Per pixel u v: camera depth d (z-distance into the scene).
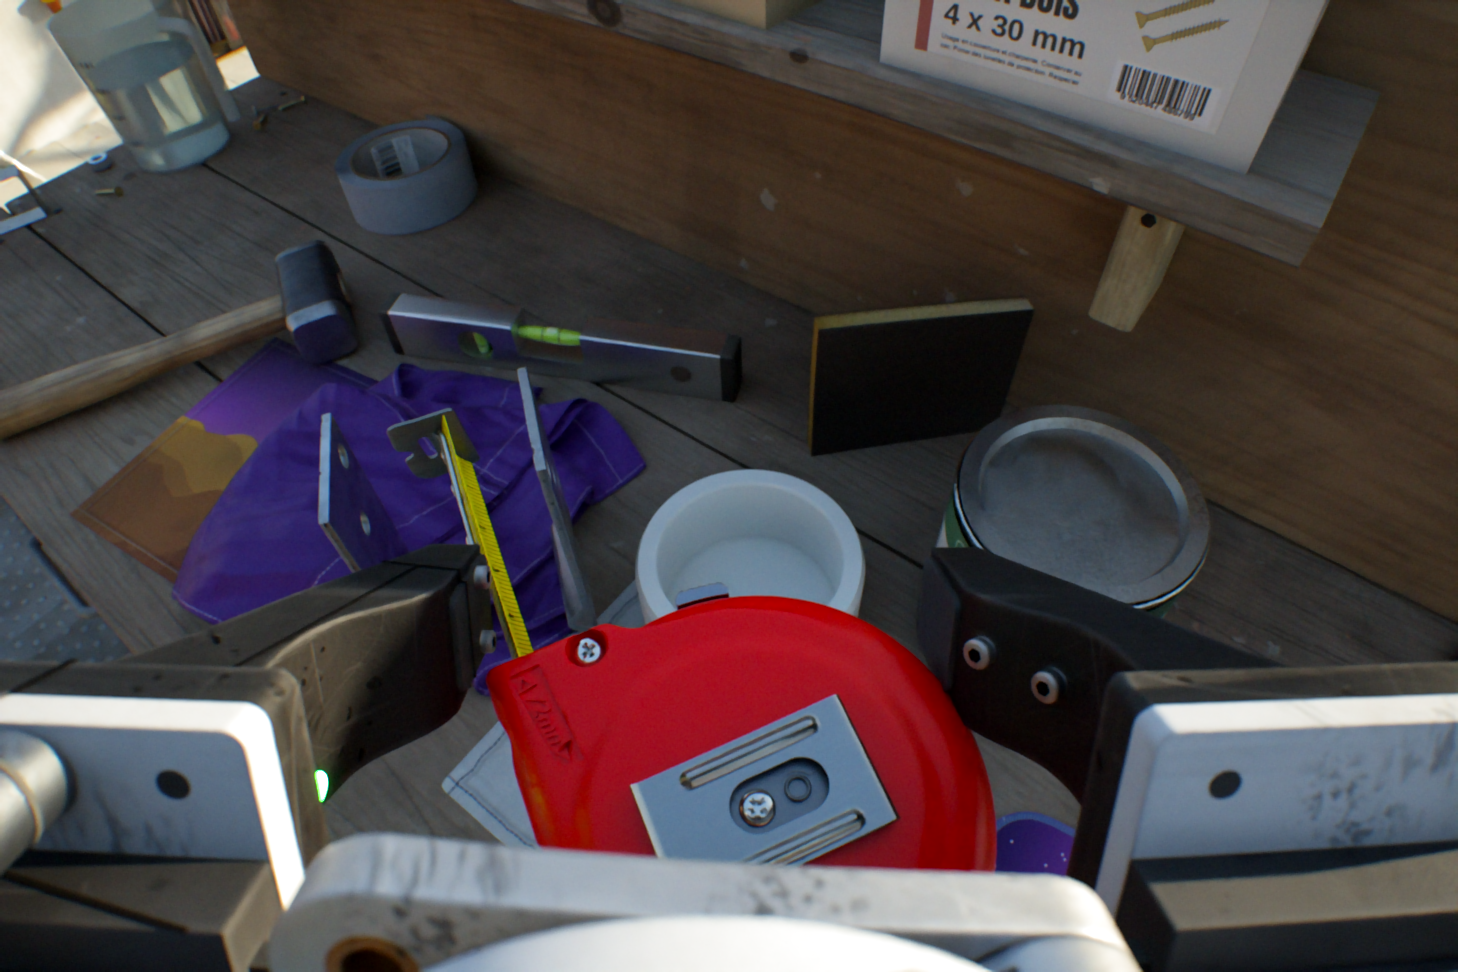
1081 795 0.109
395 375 0.549
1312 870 0.067
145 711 0.066
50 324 0.634
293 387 0.575
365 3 0.683
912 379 0.483
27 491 0.525
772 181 0.541
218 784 0.065
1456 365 0.351
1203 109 0.261
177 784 0.065
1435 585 0.425
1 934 0.060
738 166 0.550
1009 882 0.053
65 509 0.514
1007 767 0.397
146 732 0.064
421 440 0.493
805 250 0.564
